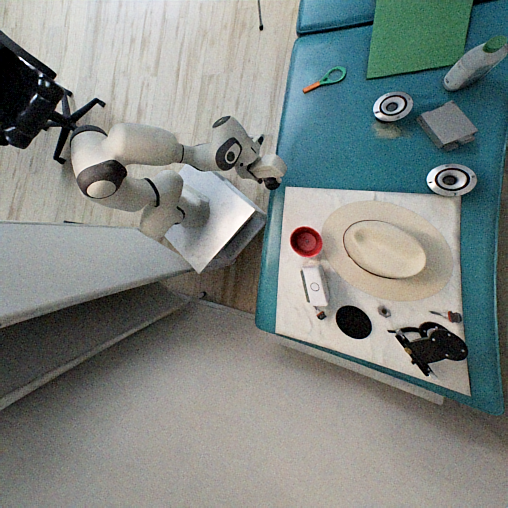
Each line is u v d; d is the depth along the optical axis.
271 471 0.726
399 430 1.005
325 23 1.260
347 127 1.171
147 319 1.308
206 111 2.132
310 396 1.054
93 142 0.773
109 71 2.503
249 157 1.006
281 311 1.156
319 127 1.207
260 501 0.656
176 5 2.347
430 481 0.840
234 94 2.072
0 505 0.593
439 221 1.036
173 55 2.300
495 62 0.953
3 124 2.020
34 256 0.973
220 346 1.287
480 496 0.850
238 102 2.053
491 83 1.056
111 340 1.070
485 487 0.886
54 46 2.749
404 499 0.762
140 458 0.694
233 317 1.705
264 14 2.077
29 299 0.759
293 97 1.262
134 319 1.266
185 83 2.228
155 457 0.701
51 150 2.608
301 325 1.126
